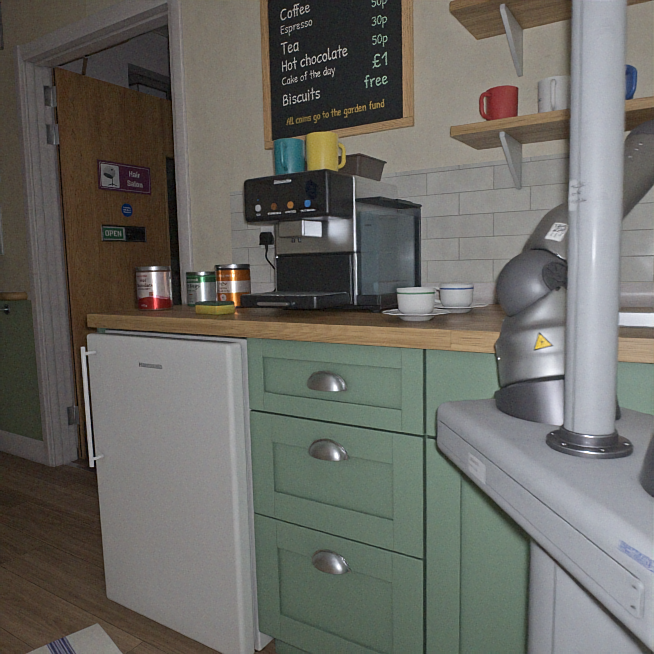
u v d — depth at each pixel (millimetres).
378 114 1707
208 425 1336
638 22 1329
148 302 1613
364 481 1190
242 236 2052
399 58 1651
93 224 2978
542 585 622
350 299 1412
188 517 1411
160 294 1620
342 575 1248
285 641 1353
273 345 1274
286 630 1347
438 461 1085
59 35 2489
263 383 1304
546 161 1469
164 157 3365
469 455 706
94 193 2975
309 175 1301
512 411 742
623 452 577
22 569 1899
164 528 1467
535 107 1475
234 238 2074
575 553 477
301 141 1419
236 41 1982
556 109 1310
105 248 3047
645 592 392
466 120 1577
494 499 643
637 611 399
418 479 1112
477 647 1090
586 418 593
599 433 590
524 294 772
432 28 1600
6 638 1537
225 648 1391
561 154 1447
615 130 557
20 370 2994
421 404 1091
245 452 1341
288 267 1504
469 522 1072
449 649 1115
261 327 1242
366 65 1710
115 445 1541
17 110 2726
